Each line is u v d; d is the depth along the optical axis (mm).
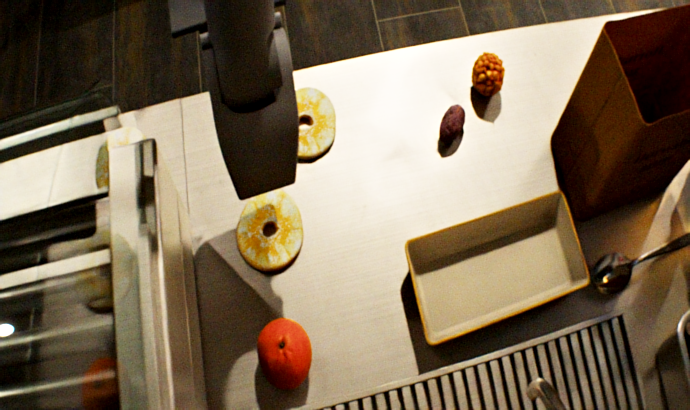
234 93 546
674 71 662
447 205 704
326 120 730
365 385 636
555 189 713
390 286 672
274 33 563
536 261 678
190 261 638
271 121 562
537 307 664
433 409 613
